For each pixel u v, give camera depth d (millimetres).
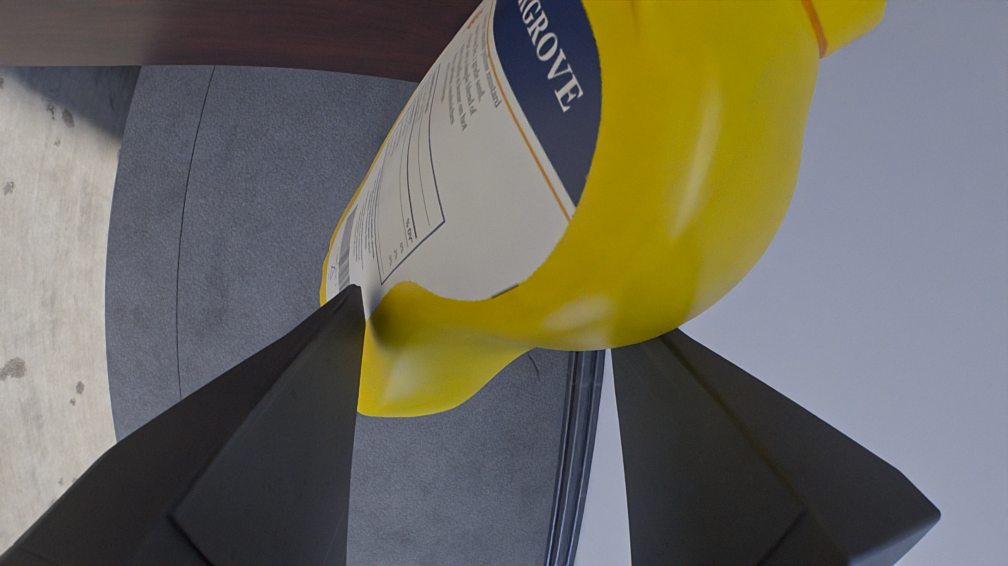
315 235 447
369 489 489
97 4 137
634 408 78
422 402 107
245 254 410
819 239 188
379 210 90
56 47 159
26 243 666
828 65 164
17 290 641
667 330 59
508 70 50
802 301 199
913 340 129
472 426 550
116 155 1106
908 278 133
